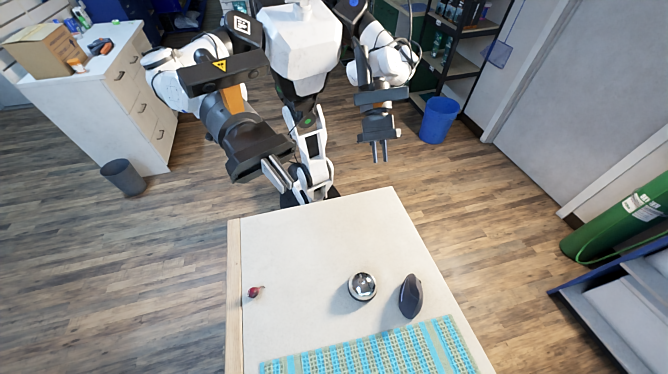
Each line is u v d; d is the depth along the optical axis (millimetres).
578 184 1803
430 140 2444
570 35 1667
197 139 2582
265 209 1988
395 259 750
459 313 651
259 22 764
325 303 672
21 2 1663
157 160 2152
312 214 861
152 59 557
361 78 608
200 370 1317
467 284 1583
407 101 2975
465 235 1810
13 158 2431
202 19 5138
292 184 390
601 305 1340
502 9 2007
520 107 2108
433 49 2440
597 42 1542
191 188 2145
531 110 2023
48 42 1453
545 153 1985
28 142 2589
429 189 2097
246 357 596
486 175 2190
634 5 1363
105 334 1434
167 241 1816
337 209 873
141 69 2118
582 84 1658
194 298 1554
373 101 556
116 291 1590
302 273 726
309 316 652
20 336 1436
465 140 2504
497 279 1601
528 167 2150
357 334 623
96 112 1742
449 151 2401
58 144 2561
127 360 1351
